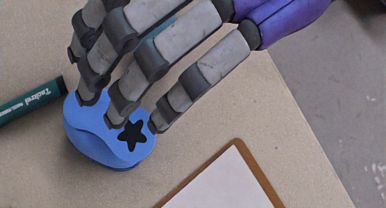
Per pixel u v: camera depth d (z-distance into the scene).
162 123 0.696
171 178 0.859
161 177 0.858
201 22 0.663
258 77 0.882
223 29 0.891
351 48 1.930
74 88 0.874
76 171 0.857
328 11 1.945
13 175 0.854
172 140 0.866
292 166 0.865
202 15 0.664
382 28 1.942
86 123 0.791
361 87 1.913
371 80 1.917
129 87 0.679
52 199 0.851
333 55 1.925
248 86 0.880
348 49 1.929
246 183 0.854
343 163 1.878
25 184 0.853
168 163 0.861
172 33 0.664
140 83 0.674
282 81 0.882
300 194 0.860
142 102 0.873
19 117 0.866
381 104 1.907
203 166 0.859
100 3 0.696
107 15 0.677
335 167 1.875
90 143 0.803
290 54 1.922
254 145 0.868
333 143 1.886
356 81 1.915
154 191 0.856
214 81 0.667
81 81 0.713
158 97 0.874
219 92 0.878
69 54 0.738
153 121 0.704
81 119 0.792
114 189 0.855
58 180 0.855
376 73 1.920
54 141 0.862
